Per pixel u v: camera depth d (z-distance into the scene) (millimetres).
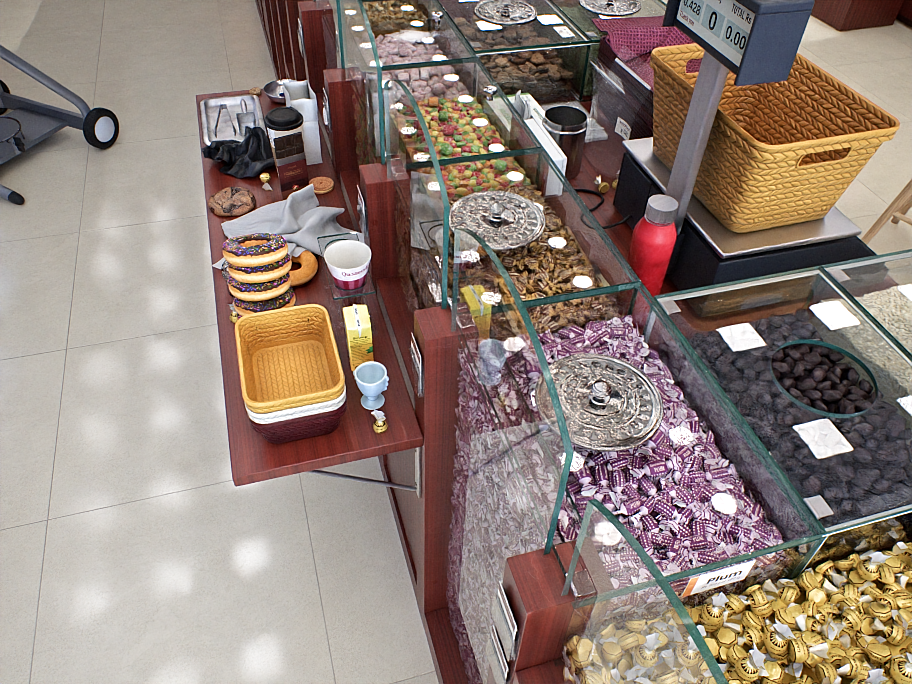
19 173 2924
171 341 2287
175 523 1834
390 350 1313
